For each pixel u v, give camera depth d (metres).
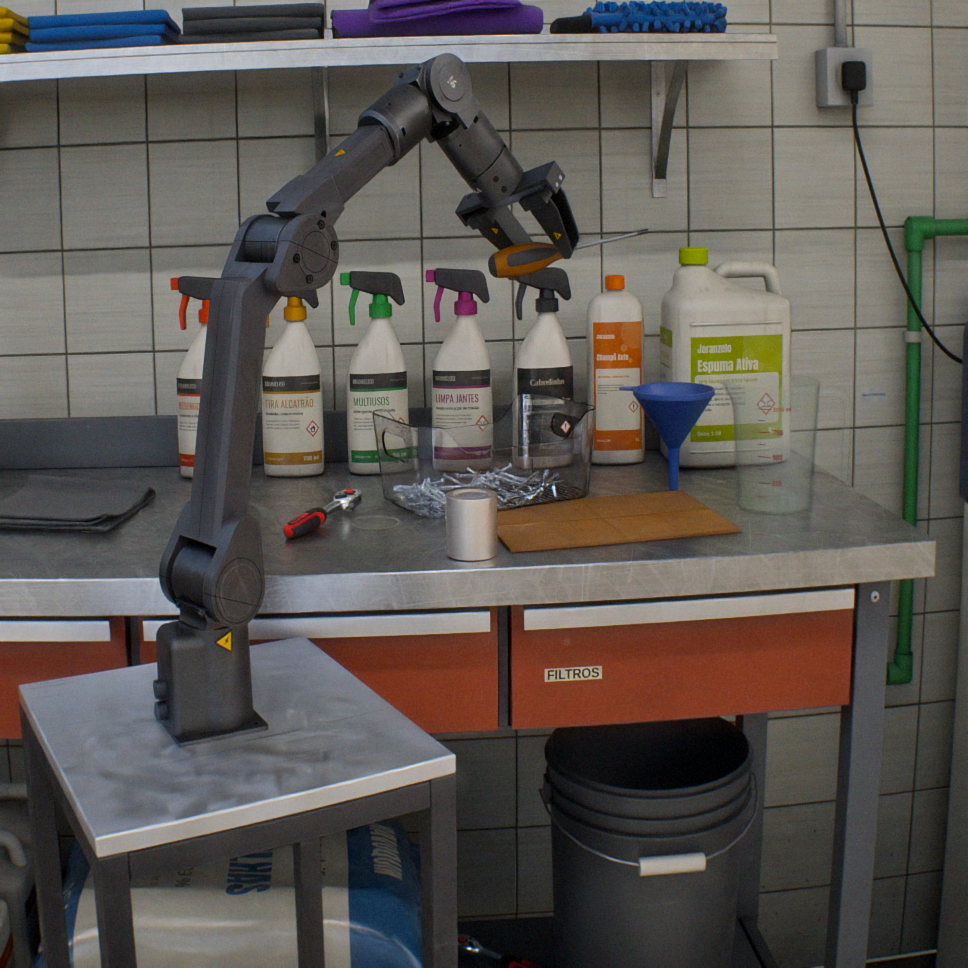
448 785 1.113
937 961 2.074
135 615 1.427
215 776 1.080
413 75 1.339
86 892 1.646
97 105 2.048
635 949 1.649
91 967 1.579
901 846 2.179
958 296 2.102
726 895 1.677
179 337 2.080
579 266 2.085
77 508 1.688
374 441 1.899
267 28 1.805
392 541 1.551
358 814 1.075
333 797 1.062
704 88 2.066
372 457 1.901
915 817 2.175
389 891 1.670
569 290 1.913
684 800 1.619
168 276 2.072
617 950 1.660
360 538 1.568
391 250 2.076
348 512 1.695
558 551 1.484
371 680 1.480
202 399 1.196
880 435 2.118
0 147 2.050
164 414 2.090
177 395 1.909
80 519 1.621
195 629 1.163
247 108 2.054
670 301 1.889
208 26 1.796
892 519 1.541
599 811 1.650
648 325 2.094
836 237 2.090
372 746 1.137
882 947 2.195
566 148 2.069
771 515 1.594
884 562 1.440
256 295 1.182
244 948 1.593
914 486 2.077
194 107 2.052
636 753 1.907
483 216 1.431
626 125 2.068
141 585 1.423
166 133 2.054
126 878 0.982
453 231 2.076
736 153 2.075
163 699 1.181
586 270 2.085
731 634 1.485
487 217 1.428
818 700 1.495
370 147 1.277
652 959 1.646
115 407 2.087
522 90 2.061
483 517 1.455
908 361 2.068
